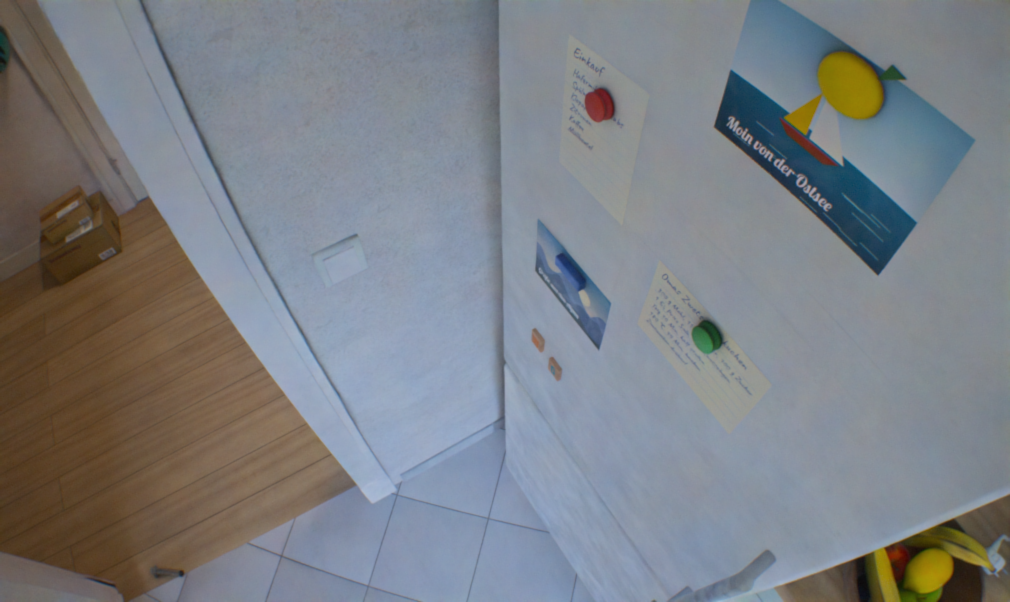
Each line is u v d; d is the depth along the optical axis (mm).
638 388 647
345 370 1118
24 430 1772
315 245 831
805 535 457
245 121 615
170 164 578
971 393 254
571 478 1090
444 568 1582
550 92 523
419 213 909
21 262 2212
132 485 1683
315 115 667
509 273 870
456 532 1644
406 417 1422
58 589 1180
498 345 1408
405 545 1619
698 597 597
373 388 1229
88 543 1553
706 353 467
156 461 1739
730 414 494
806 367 378
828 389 365
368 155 764
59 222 2015
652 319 548
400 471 1669
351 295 963
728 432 509
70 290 2161
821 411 381
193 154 583
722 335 457
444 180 885
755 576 511
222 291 765
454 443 1736
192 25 493
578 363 782
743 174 355
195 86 545
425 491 1715
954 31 188
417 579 1562
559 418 979
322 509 1675
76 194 2084
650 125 418
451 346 1283
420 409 1432
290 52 584
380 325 1074
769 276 376
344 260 870
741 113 330
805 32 258
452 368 1364
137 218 2399
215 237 692
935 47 199
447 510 1682
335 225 825
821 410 380
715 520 611
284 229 773
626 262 547
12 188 1967
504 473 1749
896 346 295
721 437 527
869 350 317
